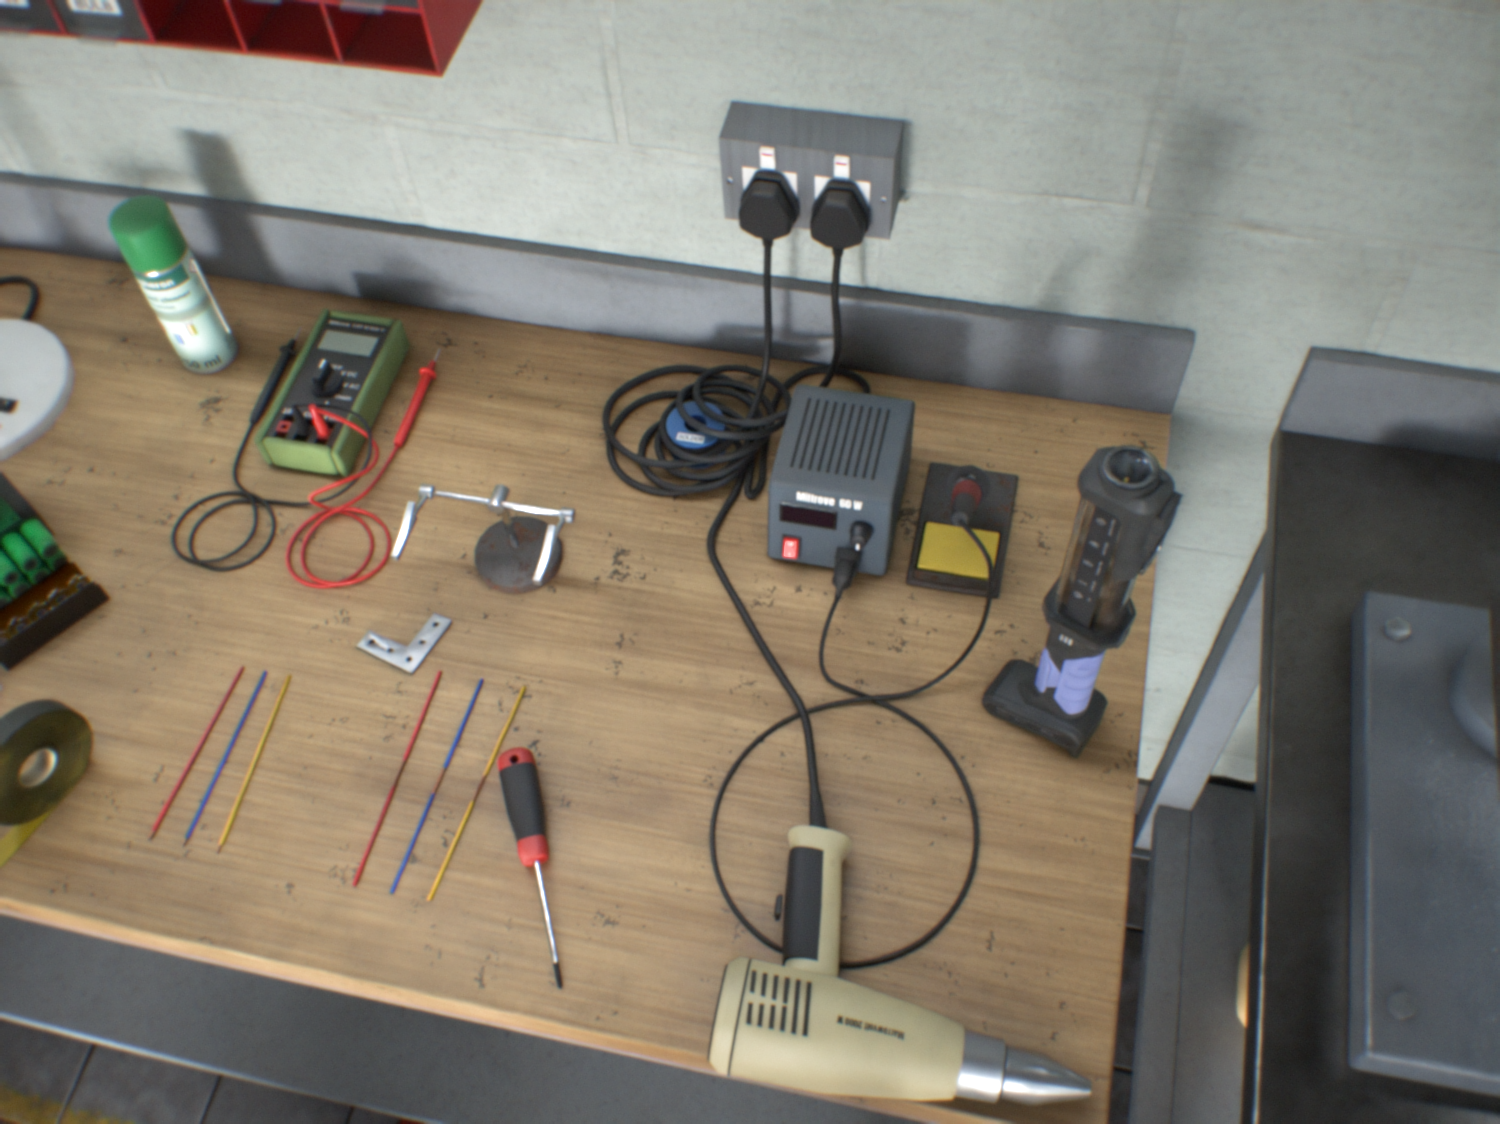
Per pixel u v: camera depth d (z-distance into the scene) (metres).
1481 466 1.320
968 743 1.185
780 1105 1.748
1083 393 1.368
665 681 1.228
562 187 1.319
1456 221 1.132
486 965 1.098
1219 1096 1.734
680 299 1.384
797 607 1.265
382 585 1.295
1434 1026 1.006
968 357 1.361
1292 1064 1.035
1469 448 1.315
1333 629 1.232
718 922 1.109
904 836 1.142
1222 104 1.093
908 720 1.199
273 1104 1.928
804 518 1.239
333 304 1.490
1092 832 1.139
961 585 1.261
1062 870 1.122
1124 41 1.068
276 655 1.258
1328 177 1.126
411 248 1.411
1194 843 1.912
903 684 1.218
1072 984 1.073
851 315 1.349
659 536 1.313
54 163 1.448
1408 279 1.194
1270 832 1.133
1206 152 1.133
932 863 1.129
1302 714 1.189
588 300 1.415
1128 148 1.147
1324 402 1.308
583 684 1.230
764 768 1.180
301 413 1.329
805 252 1.318
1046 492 1.323
